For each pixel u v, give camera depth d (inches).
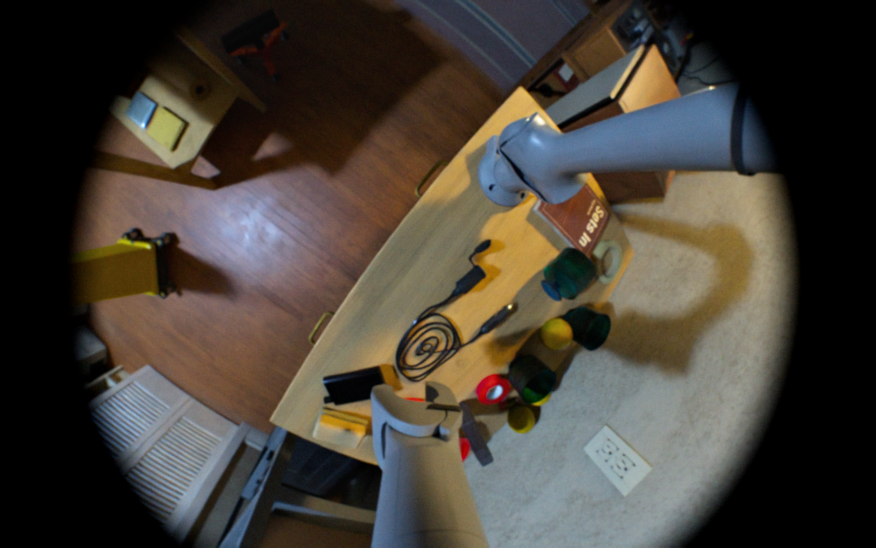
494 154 11.74
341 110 35.21
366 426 15.68
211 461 32.39
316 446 22.97
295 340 44.30
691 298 11.45
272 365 44.39
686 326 10.96
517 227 14.17
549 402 17.51
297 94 32.27
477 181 12.88
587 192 14.12
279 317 42.35
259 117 31.66
